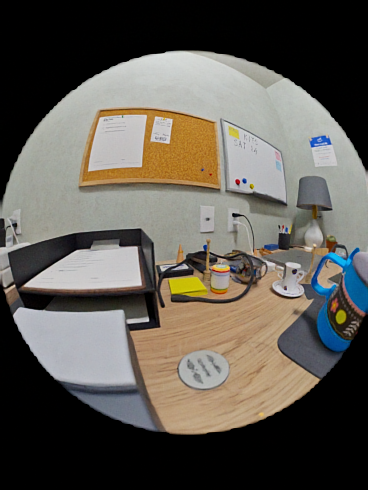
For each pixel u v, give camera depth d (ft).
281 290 0.828
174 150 1.561
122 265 0.782
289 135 2.394
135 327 0.544
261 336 0.470
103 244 1.245
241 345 0.443
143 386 0.212
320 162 1.827
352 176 1.063
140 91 1.144
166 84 1.240
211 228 1.966
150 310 0.697
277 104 2.144
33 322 0.169
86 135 1.077
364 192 0.846
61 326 0.230
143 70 0.942
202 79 1.408
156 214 1.667
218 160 1.798
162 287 1.014
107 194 1.395
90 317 0.321
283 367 0.264
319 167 1.915
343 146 0.955
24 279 0.322
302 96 1.118
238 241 2.223
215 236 2.033
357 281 0.173
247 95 1.867
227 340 0.486
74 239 1.154
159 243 1.739
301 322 0.462
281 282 0.941
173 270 1.226
